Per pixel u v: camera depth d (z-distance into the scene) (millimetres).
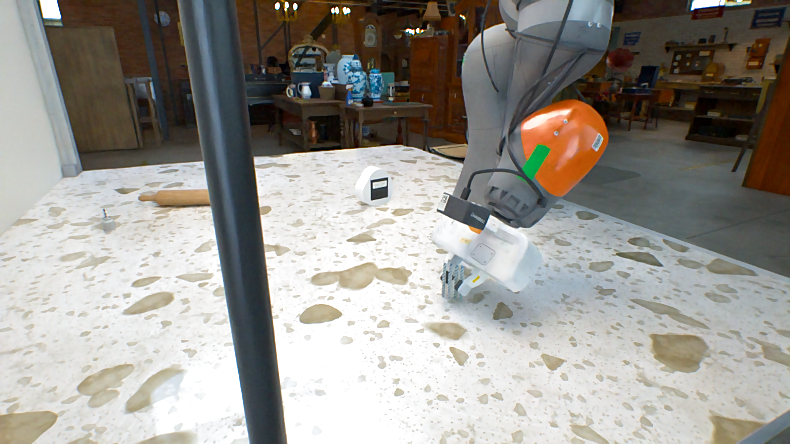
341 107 4732
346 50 9597
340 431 414
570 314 611
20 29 1203
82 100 5612
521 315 608
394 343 546
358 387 471
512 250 579
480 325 585
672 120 9486
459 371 496
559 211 1048
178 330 573
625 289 680
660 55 9659
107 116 5793
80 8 7302
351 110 4592
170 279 711
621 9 10280
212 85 137
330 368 501
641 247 839
